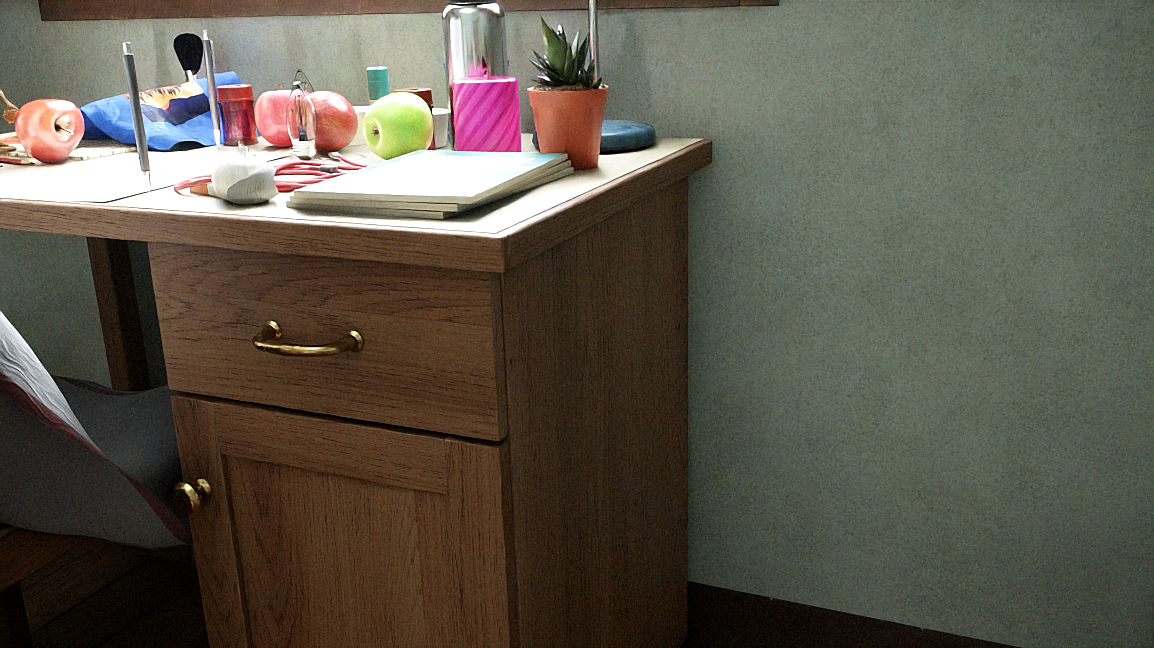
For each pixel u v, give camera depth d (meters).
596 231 1.062
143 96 1.389
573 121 1.086
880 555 1.390
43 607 1.726
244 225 0.925
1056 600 1.313
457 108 1.162
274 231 0.913
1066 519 1.279
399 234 0.862
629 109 1.353
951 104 1.197
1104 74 1.127
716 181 1.334
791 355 1.360
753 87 1.281
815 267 1.314
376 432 0.967
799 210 1.302
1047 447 1.263
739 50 1.275
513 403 0.928
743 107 1.293
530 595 1.001
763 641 1.499
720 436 1.434
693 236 1.367
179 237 0.960
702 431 1.443
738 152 1.312
